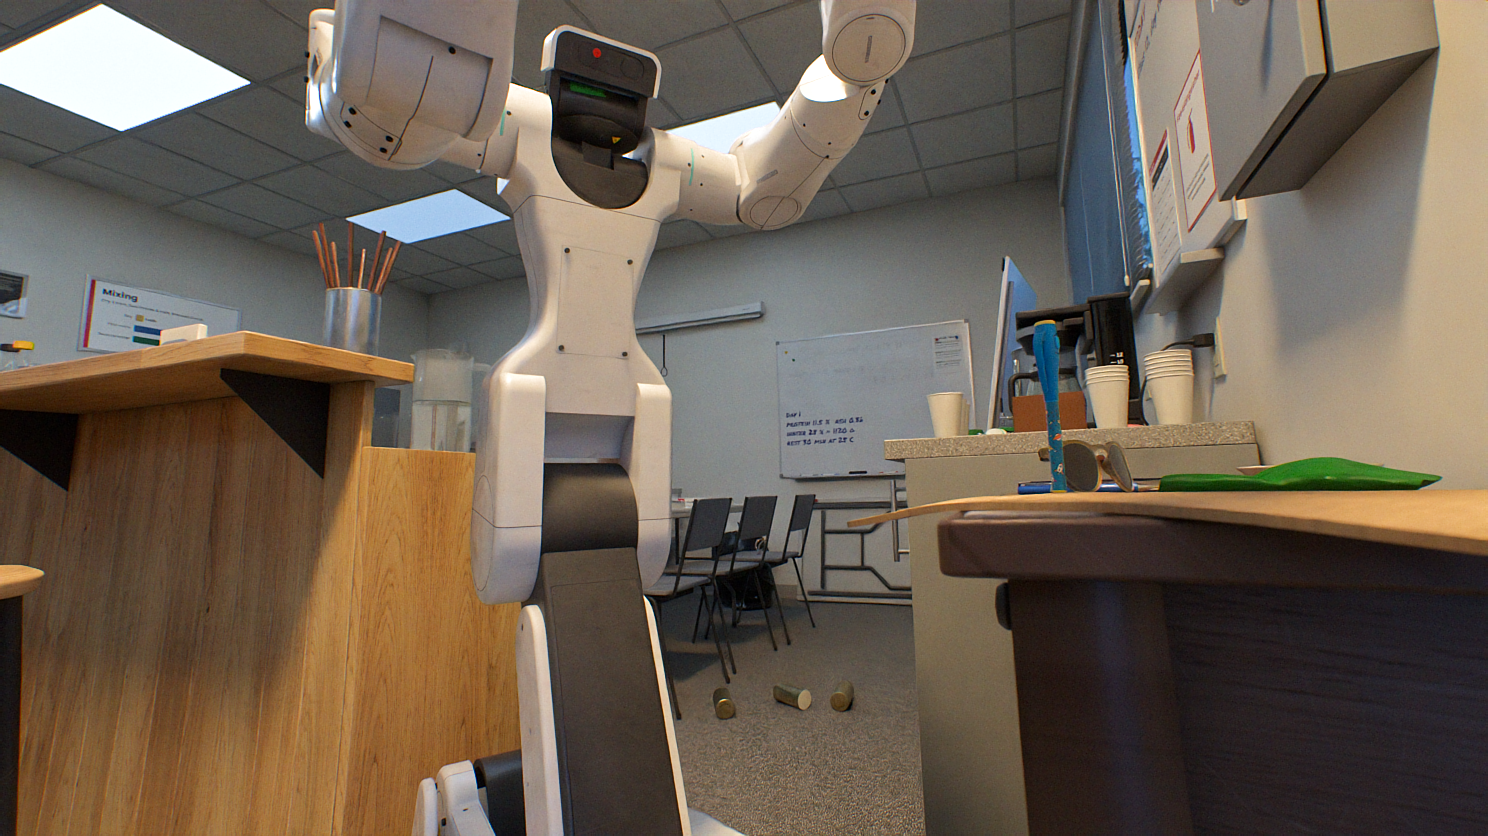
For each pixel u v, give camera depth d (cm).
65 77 337.4
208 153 407.6
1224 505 20.7
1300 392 92.3
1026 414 132.2
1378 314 72.0
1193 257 120.1
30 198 423.7
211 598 115.9
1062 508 24.9
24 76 337.4
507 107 67.7
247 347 88.9
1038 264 453.3
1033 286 452.8
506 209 492.0
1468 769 21.0
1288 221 91.9
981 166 443.3
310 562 107.2
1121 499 26.2
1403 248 67.0
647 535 73.2
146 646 121.2
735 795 172.6
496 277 643.2
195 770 111.2
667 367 562.2
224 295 513.5
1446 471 63.5
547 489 69.2
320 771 100.1
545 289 71.8
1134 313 209.4
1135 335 210.8
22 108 365.1
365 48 37.2
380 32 37.4
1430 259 63.2
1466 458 60.7
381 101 40.3
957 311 471.3
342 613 102.8
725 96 358.3
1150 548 21.5
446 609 116.3
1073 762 23.7
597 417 74.0
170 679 117.2
